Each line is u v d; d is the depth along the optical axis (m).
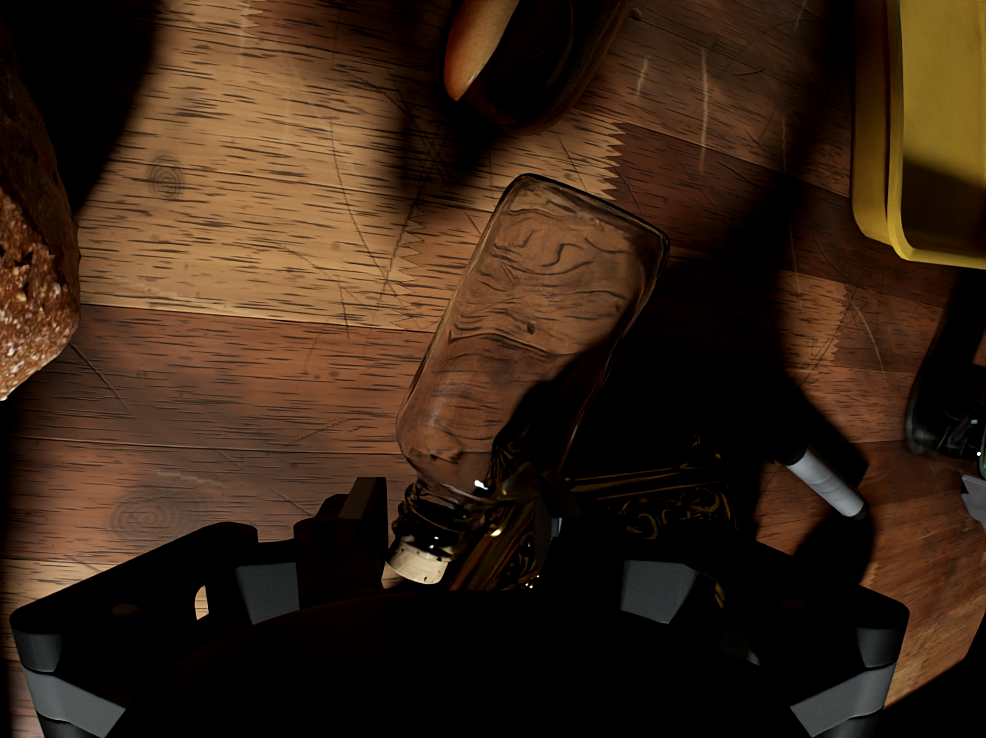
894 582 0.419
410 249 0.231
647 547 0.141
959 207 0.364
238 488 0.223
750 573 0.112
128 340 0.201
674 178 0.269
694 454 0.284
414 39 0.218
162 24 0.186
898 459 0.382
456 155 0.231
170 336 0.206
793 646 0.097
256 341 0.217
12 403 0.189
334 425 0.232
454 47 0.202
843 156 0.310
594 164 0.253
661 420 0.288
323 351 0.226
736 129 0.278
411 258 0.232
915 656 0.479
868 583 0.400
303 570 0.109
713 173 0.276
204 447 0.216
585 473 0.277
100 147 0.187
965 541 0.468
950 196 0.357
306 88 0.208
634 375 0.278
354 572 0.108
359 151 0.218
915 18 0.321
